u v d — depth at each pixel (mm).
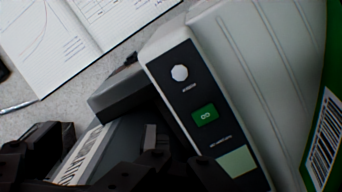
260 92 277
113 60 491
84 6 460
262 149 297
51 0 467
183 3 436
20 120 573
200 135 279
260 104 282
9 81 549
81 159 308
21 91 550
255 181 283
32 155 138
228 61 276
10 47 515
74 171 286
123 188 88
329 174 207
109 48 475
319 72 256
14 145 130
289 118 279
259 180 281
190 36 255
